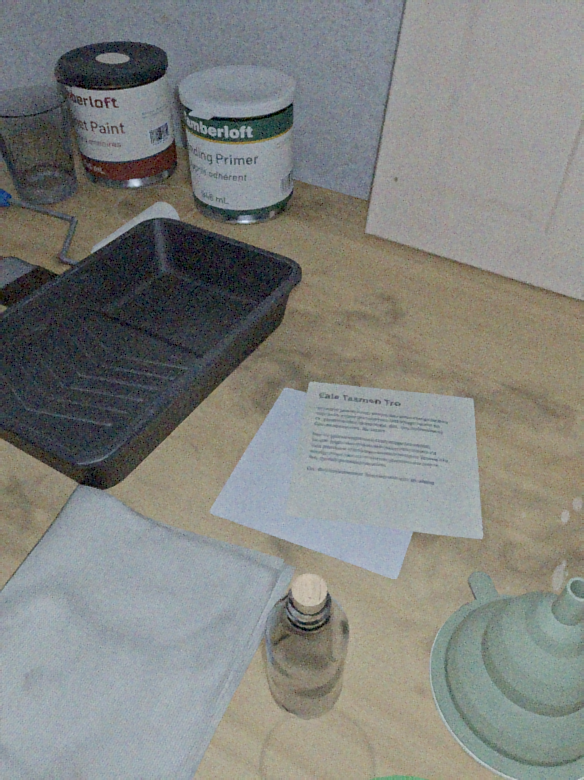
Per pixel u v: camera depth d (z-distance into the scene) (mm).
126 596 379
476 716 320
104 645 358
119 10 798
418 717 337
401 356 542
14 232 678
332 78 706
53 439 419
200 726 327
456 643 344
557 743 306
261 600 377
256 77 660
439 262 643
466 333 564
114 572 389
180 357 502
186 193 741
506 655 306
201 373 453
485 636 325
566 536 417
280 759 323
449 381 520
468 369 531
